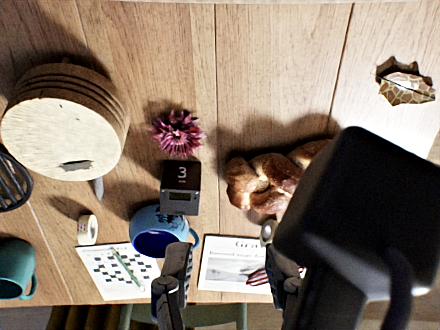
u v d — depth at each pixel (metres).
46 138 0.626
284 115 0.720
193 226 0.918
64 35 0.629
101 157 0.650
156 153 0.778
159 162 0.793
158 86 0.683
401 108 0.710
